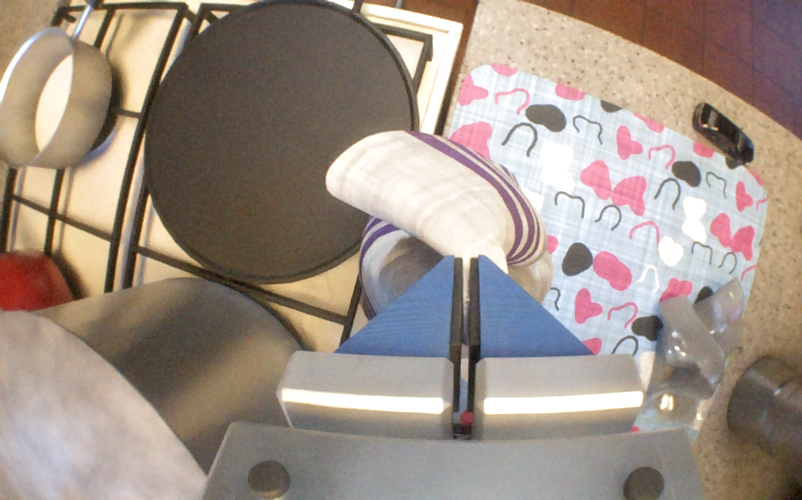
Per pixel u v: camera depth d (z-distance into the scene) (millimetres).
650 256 355
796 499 353
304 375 73
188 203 365
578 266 361
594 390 64
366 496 54
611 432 66
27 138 360
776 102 1114
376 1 1213
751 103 1128
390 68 344
